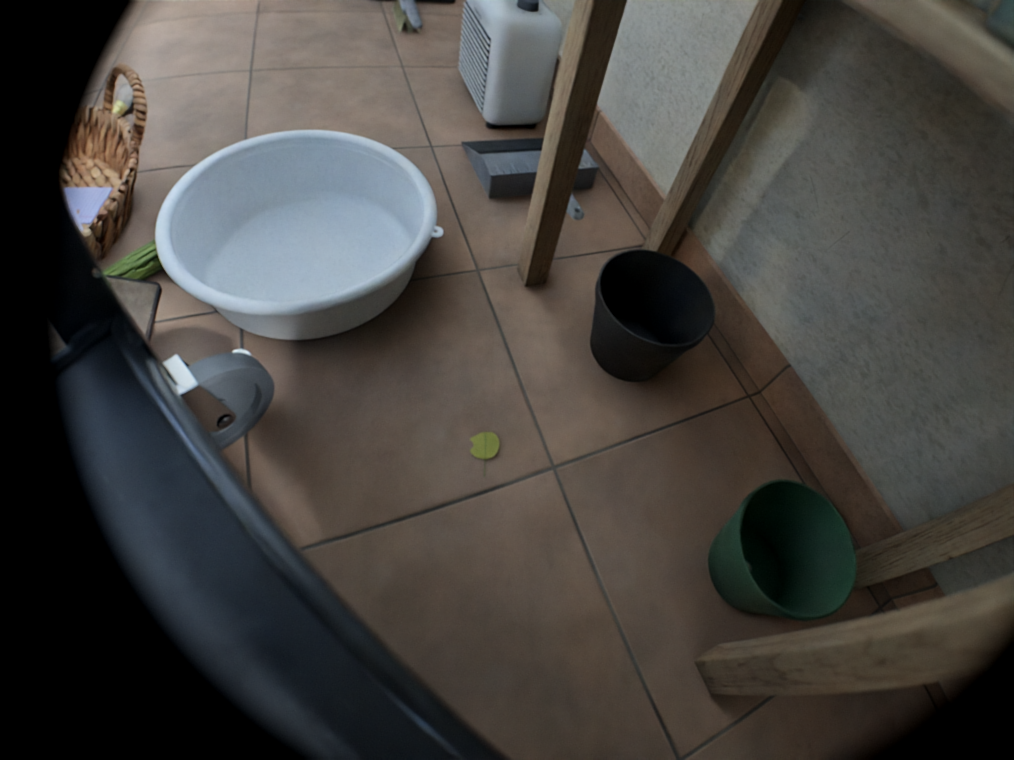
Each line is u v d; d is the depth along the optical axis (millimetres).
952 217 414
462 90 976
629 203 872
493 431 532
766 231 620
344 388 517
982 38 160
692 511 531
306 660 219
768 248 621
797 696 426
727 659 378
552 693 387
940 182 418
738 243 668
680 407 617
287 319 485
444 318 610
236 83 811
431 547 440
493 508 479
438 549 441
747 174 631
